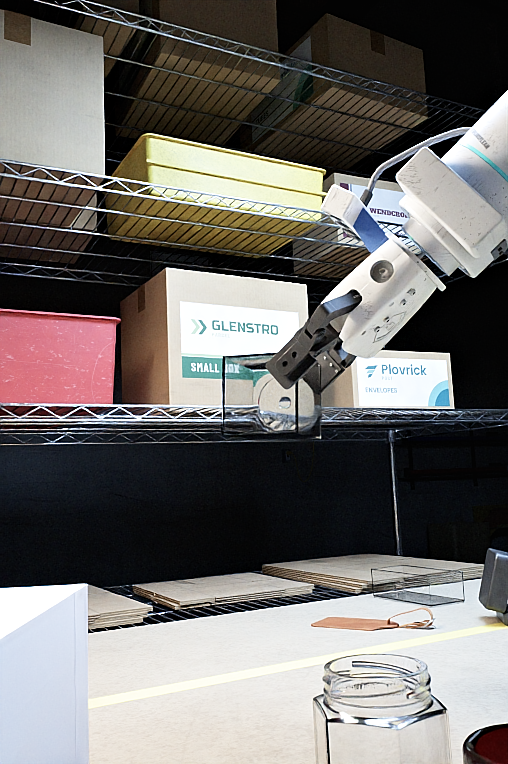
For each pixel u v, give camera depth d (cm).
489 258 62.1
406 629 98.8
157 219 156.0
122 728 62.9
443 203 58.3
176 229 165.1
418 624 98.8
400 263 61.3
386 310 62.1
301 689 72.3
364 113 186.4
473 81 657.1
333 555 540.6
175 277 151.6
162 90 171.9
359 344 64.1
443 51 608.8
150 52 164.2
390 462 227.8
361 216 66.4
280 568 186.5
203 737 59.7
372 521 561.8
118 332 488.3
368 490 564.5
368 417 173.9
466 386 629.6
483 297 655.9
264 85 171.7
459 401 623.1
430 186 58.9
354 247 183.7
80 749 50.9
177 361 148.9
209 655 88.7
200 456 502.5
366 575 163.4
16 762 36.5
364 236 66.3
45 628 43.4
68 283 477.2
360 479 562.5
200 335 152.4
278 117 193.6
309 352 63.1
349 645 90.7
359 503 558.7
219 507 503.4
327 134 197.3
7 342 125.5
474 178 59.1
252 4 169.8
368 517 560.6
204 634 101.5
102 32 149.2
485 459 627.0
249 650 90.4
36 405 122.8
